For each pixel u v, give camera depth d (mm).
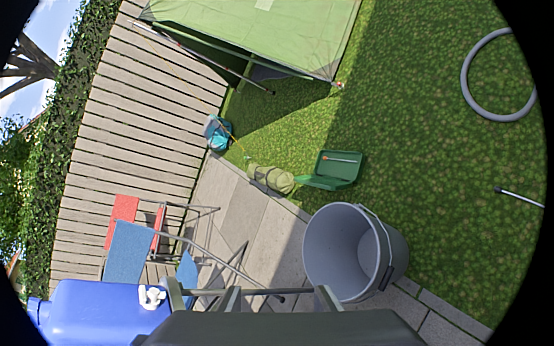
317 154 1255
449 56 800
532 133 544
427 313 669
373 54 1107
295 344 75
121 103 2162
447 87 788
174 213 2662
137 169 2371
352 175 1037
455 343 573
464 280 613
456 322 592
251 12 1350
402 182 852
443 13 844
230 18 1347
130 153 2305
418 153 828
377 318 88
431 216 740
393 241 692
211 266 1931
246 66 2298
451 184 713
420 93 870
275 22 1327
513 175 574
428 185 773
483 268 581
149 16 1280
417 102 873
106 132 2160
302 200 1259
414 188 810
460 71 758
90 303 405
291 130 1501
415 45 928
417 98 877
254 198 1656
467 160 689
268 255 1374
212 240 2039
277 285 1248
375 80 1063
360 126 1073
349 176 1049
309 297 1057
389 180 896
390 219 854
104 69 2023
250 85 2216
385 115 979
